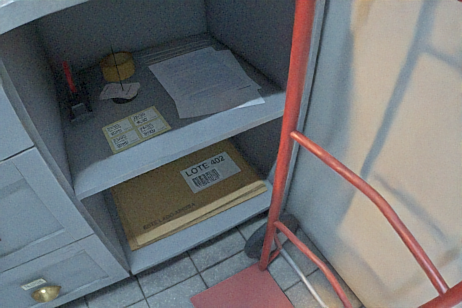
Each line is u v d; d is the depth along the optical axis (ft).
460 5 0.990
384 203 1.191
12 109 1.153
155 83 2.568
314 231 3.160
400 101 1.587
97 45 2.757
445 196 1.487
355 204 2.351
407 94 1.519
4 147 1.237
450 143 1.354
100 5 2.497
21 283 1.973
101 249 2.192
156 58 2.897
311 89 2.322
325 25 1.882
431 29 1.202
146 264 2.750
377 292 2.431
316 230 3.112
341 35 1.795
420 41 1.295
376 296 2.463
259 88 2.464
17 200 1.500
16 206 1.520
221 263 3.143
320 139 2.476
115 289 2.908
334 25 1.809
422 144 1.544
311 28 1.107
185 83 2.542
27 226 1.662
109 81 2.636
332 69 2.014
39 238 1.787
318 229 3.065
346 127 2.125
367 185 1.262
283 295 2.842
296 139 1.509
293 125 1.489
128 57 2.628
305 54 1.188
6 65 1.095
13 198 1.475
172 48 3.040
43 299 2.097
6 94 1.098
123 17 2.708
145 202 3.162
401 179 1.795
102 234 2.182
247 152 3.683
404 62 1.449
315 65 2.158
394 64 1.519
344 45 1.812
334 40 1.872
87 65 2.838
